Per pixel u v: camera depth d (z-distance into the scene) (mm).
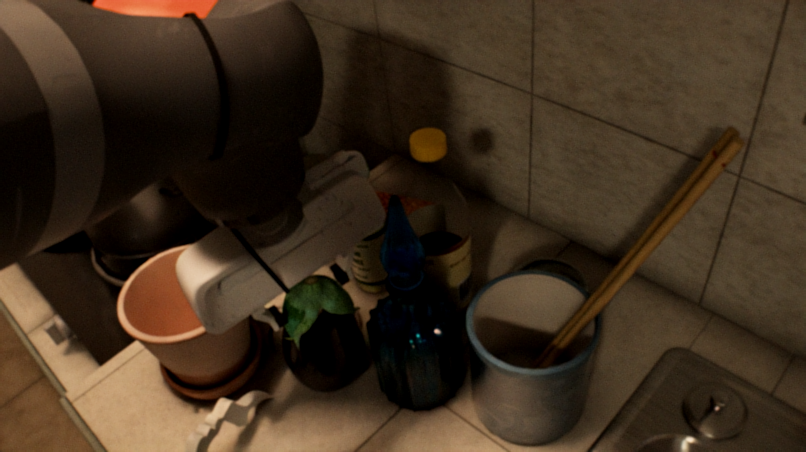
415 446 677
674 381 691
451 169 961
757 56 542
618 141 712
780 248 635
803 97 532
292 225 582
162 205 865
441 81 864
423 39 841
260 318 626
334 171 600
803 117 542
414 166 1012
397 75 923
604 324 760
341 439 692
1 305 1062
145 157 342
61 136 281
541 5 679
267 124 415
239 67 380
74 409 753
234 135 393
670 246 743
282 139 461
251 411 728
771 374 682
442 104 890
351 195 607
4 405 1764
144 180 353
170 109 345
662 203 716
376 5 866
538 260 815
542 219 880
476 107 846
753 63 549
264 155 489
